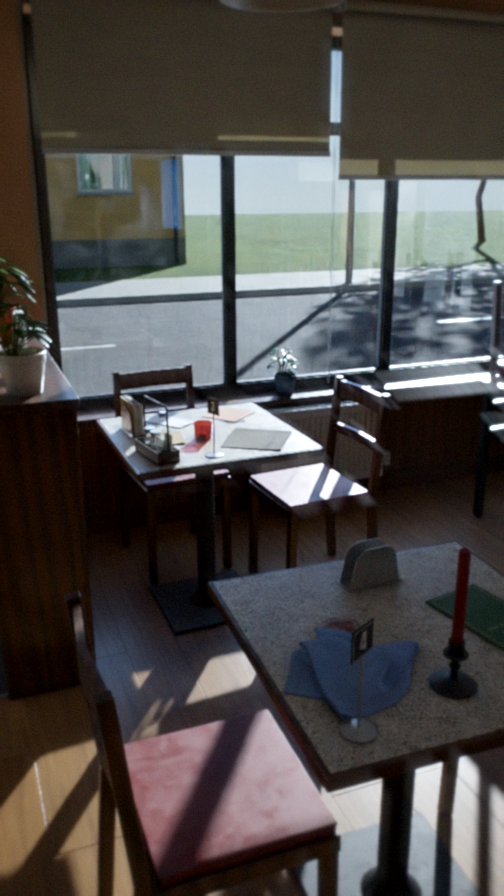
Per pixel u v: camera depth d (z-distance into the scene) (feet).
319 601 5.798
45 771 7.507
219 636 9.766
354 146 12.292
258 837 4.829
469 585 5.989
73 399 7.793
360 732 4.362
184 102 11.168
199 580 10.412
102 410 12.566
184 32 10.907
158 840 4.812
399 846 5.877
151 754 5.546
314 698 4.692
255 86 11.465
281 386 13.319
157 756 5.526
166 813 5.020
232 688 8.745
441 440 14.746
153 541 10.866
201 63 11.101
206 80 11.190
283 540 12.435
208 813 5.018
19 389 7.844
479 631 5.366
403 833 5.843
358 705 4.348
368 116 12.232
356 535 12.603
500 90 12.942
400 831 5.832
